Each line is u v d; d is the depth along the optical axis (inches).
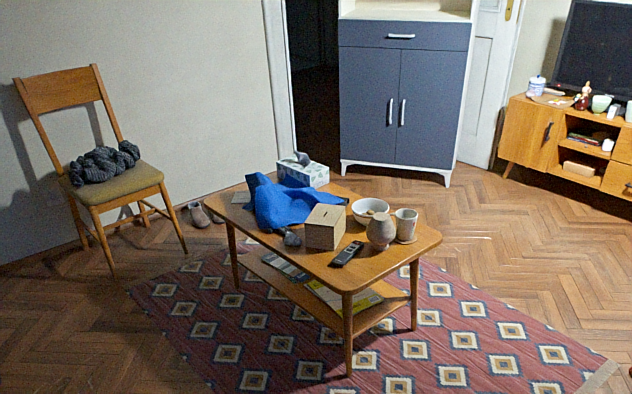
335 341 79.53
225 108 112.06
